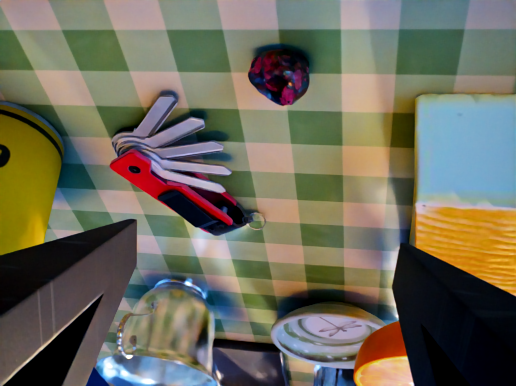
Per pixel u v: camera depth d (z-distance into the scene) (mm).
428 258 113
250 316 513
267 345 550
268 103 312
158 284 485
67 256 98
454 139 272
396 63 280
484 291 97
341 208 374
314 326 489
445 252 279
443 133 275
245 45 285
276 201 378
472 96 286
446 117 280
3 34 303
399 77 286
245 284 470
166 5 274
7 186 311
